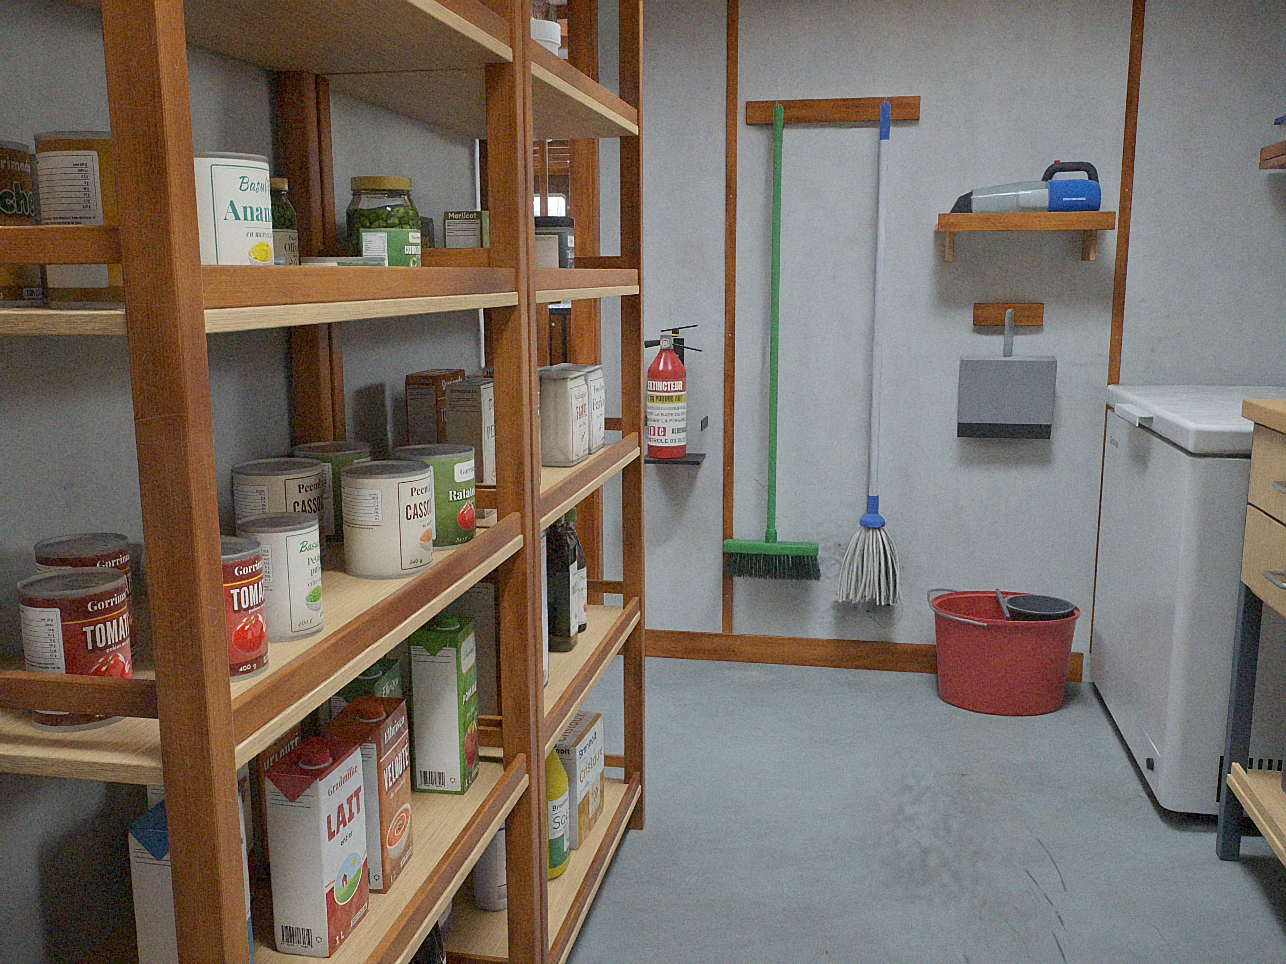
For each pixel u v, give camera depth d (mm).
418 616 1162
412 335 1969
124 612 886
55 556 965
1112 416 3003
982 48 3035
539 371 2184
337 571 1326
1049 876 2217
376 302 1041
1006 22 3013
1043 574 3240
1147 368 3094
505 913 1911
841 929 2041
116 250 750
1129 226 3036
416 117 1901
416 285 1137
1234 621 2301
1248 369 3048
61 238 756
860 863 2268
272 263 972
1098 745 2828
